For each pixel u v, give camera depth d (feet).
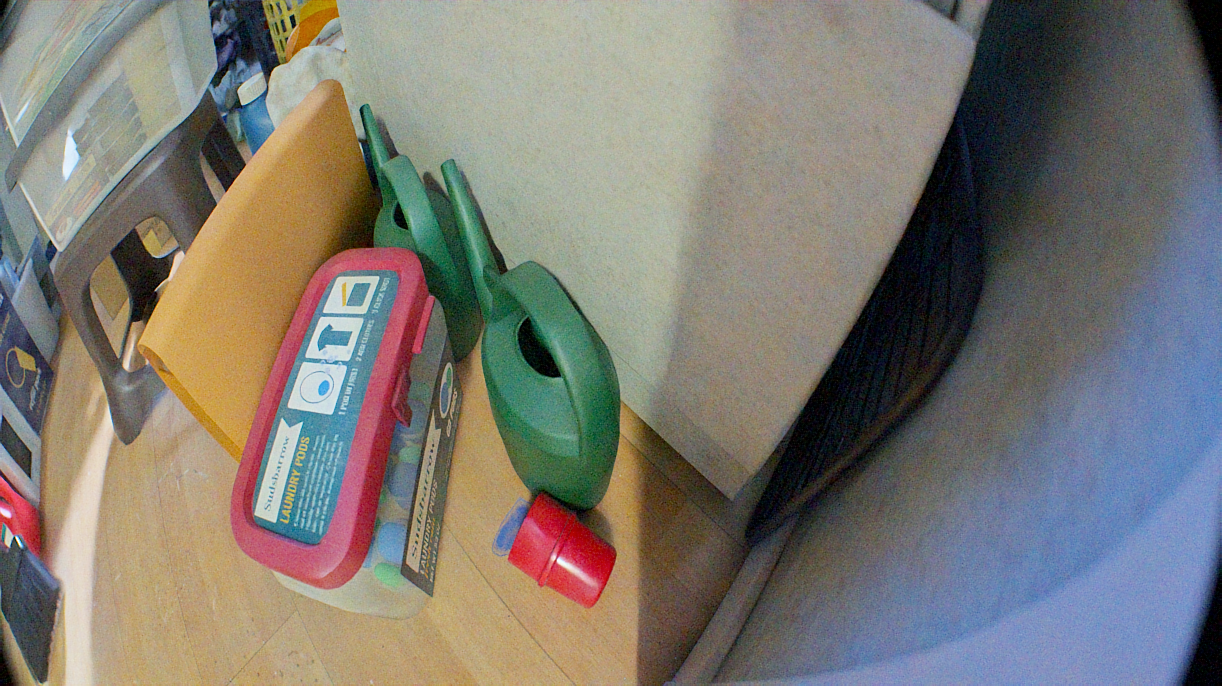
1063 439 0.167
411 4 1.034
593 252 1.039
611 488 1.361
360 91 1.734
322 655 0.958
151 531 0.984
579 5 0.667
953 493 0.329
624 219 0.895
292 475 0.752
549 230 1.133
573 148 0.892
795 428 1.468
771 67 0.500
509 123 1.011
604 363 1.084
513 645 1.072
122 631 0.655
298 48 1.863
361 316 1.005
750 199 0.644
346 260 1.093
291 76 1.510
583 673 1.039
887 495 0.524
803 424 1.458
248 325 0.909
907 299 0.831
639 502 1.337
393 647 1.022
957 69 0.307
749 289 0.741
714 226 0.729
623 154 0.798
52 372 1.175
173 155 0.997
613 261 0.999
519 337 1.356
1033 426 0.219
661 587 1.186
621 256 0.968
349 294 1.046
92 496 0.914
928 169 0.402
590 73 0.743
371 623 1.051
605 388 0.922
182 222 1.130
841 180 0.509
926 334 0.638
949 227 0.713
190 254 0.704
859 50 0.396
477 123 1.118
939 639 0.223
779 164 0.573
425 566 1.044
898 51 0.357
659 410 1.256
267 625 0.961
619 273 1.006
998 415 0.294
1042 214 0.295
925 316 0.668
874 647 0.321
